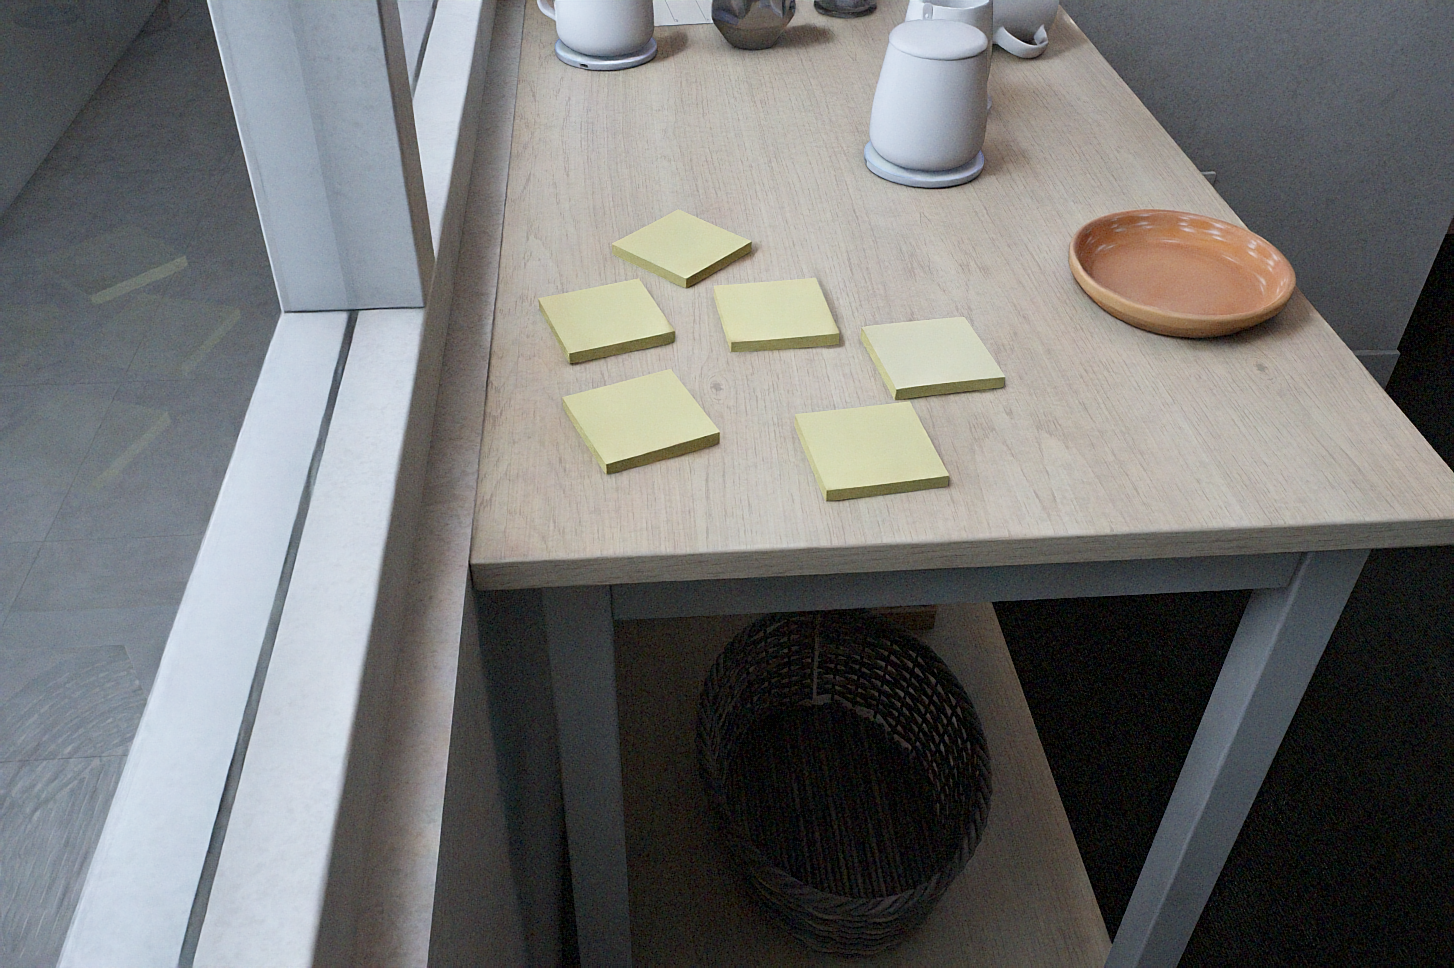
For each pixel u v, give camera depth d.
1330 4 1.880
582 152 1.108
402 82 0.733
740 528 0.728
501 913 0.796
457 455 0.776
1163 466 0.779
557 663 0.813
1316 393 0.842
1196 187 1.075
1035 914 1.304
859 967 1.256
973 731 1.315
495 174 1.073
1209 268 0.950
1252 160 2.034
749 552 0.717
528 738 1.048
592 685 0.829
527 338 0.878
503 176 1.070
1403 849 1.629
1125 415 0.820
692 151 1.114
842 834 1.366
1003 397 0.833
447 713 0.620
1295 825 1.655
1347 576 0.823
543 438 0.791
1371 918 1.551
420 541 0.716
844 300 0.924
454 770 0.618
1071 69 1.274
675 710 1.506
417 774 0.591
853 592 0.803
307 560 0.615
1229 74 1.937
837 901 1.156
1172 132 1.991
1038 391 0.839
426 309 0.795
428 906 0.538
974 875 1.338
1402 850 1.627
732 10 1.262
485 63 1.233
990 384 0.838
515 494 0.749
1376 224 2.131
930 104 1.025
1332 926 1.542
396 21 0.721
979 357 0.853
